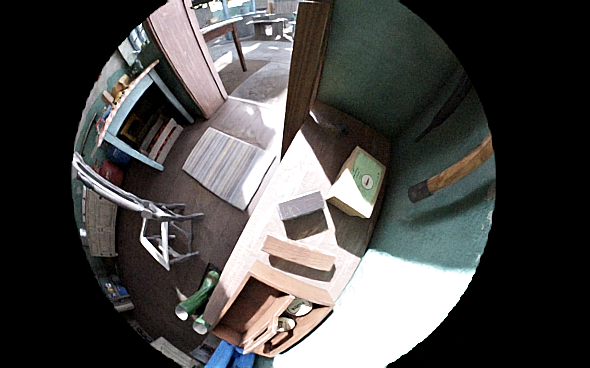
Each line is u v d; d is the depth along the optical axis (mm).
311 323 163
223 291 237
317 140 342
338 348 77
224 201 801
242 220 768
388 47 112
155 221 752
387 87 216
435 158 136
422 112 183
